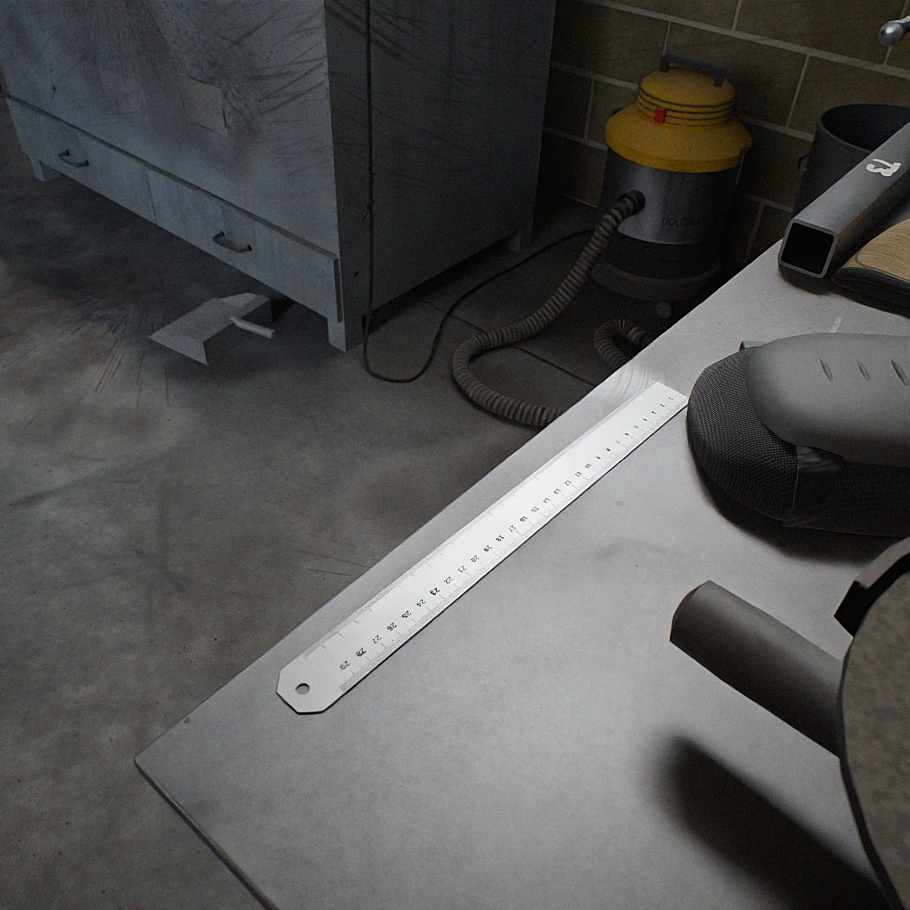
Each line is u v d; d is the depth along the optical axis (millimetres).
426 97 1919
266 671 381
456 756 353
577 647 396
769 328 607
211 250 2272
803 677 315
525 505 464
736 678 329
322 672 380
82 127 2442
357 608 409
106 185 2486
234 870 318
